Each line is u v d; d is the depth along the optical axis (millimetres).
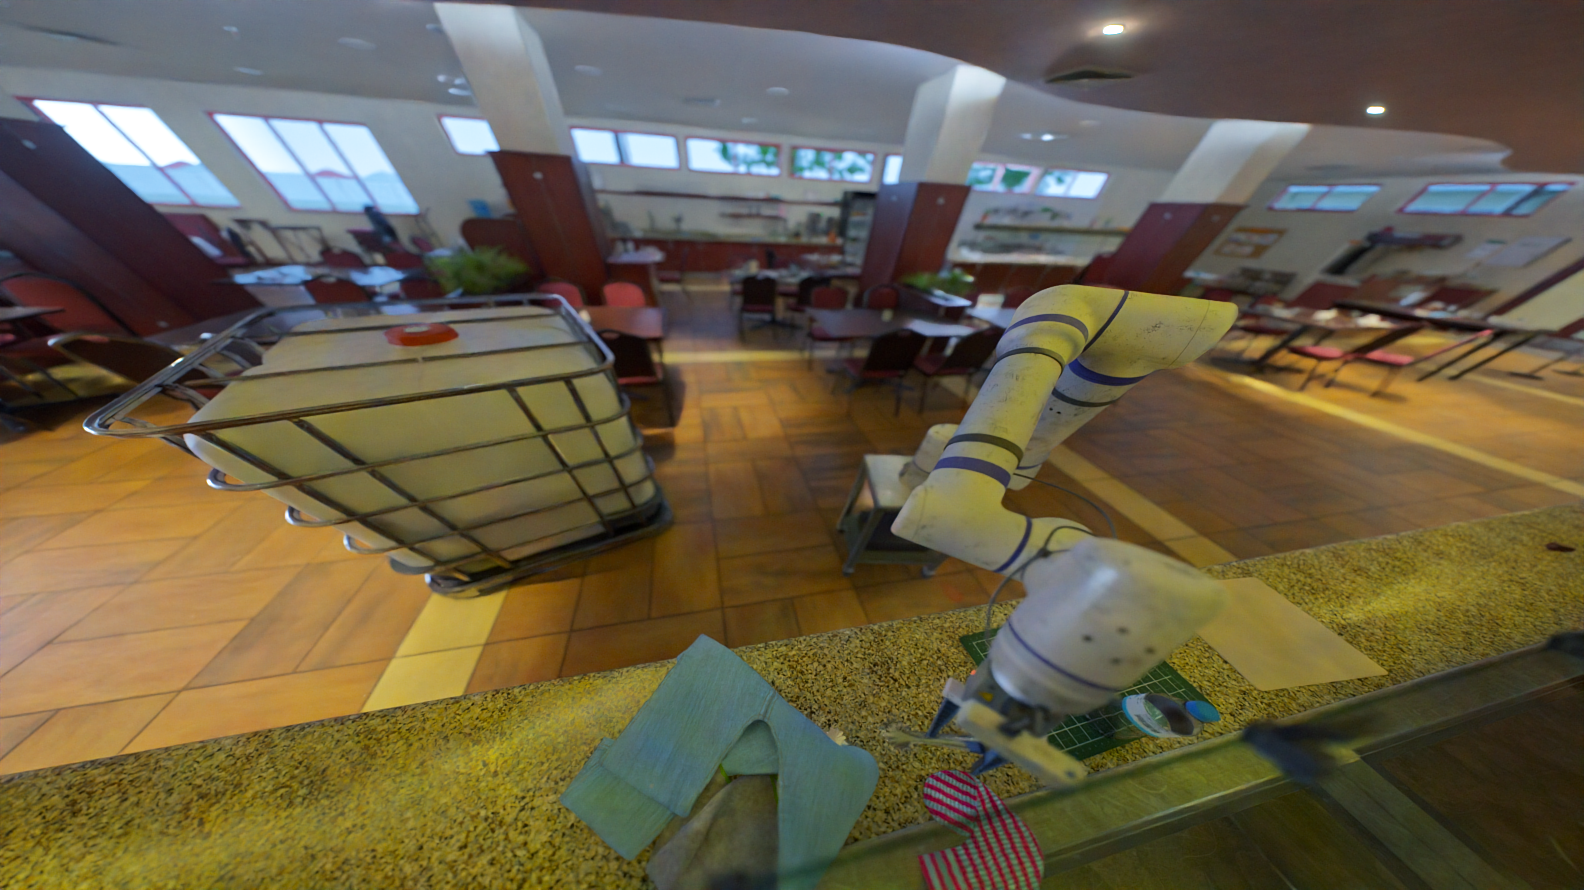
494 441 1073
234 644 1352
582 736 548
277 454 872
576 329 1524
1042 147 6188
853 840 472
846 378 3684
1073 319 572
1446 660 713
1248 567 883
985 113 3166
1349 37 1746
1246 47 1902
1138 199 8587
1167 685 646
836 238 7568
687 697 594
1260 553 1978
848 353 4301
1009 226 6192
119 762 501
